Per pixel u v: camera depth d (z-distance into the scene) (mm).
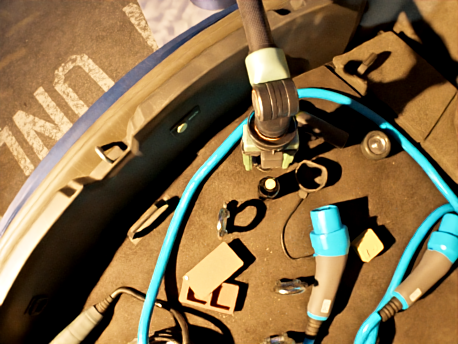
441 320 508
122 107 474
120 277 587
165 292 574
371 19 571
